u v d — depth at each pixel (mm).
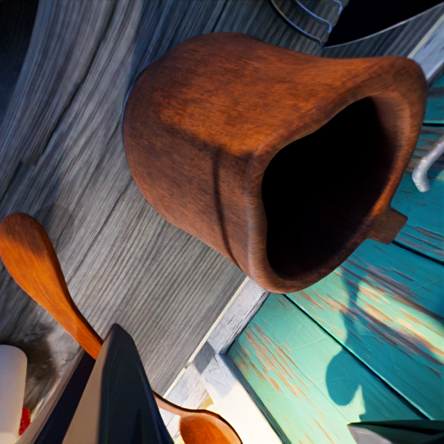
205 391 460
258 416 357
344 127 171
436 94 343
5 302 270
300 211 207
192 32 237
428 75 347
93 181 254
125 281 322
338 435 305
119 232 290
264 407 373
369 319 314
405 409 279
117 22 212
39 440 101
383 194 165
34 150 223
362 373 305
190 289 379
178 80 155
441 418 265
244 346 410
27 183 232
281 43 277
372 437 251
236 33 172
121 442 101
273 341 382
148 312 362
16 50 899
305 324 360
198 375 439
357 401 302
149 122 166
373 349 304
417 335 285
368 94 112
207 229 151
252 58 140
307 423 327
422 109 135
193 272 366
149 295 349
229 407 388
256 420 358
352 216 178
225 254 155
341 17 260
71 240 270
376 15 242
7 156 218
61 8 198
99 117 233
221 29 246
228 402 391
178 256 341
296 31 269
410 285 299
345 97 104
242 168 101
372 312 314
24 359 293
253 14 253
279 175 236
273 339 383
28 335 298
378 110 141
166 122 154
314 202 201
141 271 326
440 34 356
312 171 206
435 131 330
